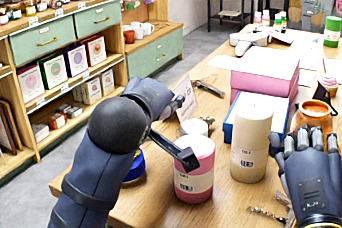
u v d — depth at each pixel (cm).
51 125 207.8
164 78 297.4
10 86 169.8
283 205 51.0
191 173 49.7
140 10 318.2
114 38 243.8
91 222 37.1
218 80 96.1
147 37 278.2
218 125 74.2
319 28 238.2
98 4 205.0
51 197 166.3
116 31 239.6
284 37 127.6
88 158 36.6
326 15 334.4
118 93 252.0
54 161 194.4
